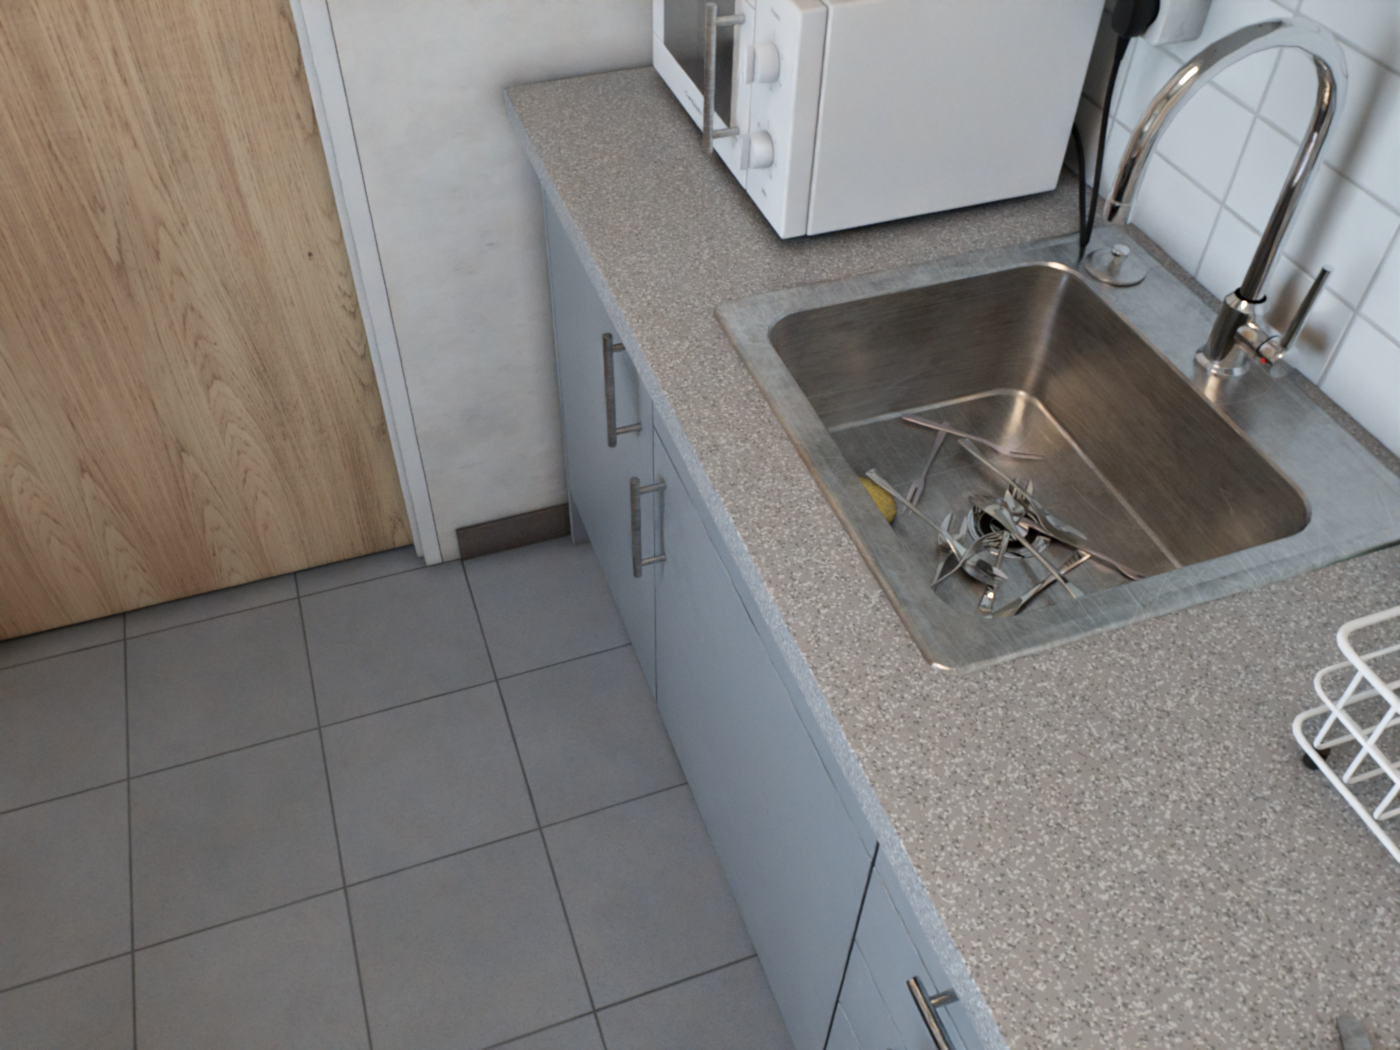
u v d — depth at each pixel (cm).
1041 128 131.8
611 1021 161.2
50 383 174.0
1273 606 96.0
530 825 181.9
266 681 200.2
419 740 192.4
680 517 136.4
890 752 85.6
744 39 126.9
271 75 154.5
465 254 176.2
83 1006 161.5
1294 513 106.2
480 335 187.3
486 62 157.1
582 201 138.2
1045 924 76.6
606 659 204.7
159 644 205.4
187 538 202.7
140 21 144.7
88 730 192.8
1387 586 97.8
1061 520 126.4
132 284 167.8
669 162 144.9
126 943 167.8
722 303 123.7
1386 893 78.5
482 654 205.0
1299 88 109.9
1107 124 126.8
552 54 159.5
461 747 191.6
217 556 207.8
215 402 185.9
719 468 106.5
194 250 167.4
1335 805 83.1
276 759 189.5
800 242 132.8
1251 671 91.3
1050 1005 72.9
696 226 134.8
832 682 90.0
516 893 174.1
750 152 127.0
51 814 181.9
